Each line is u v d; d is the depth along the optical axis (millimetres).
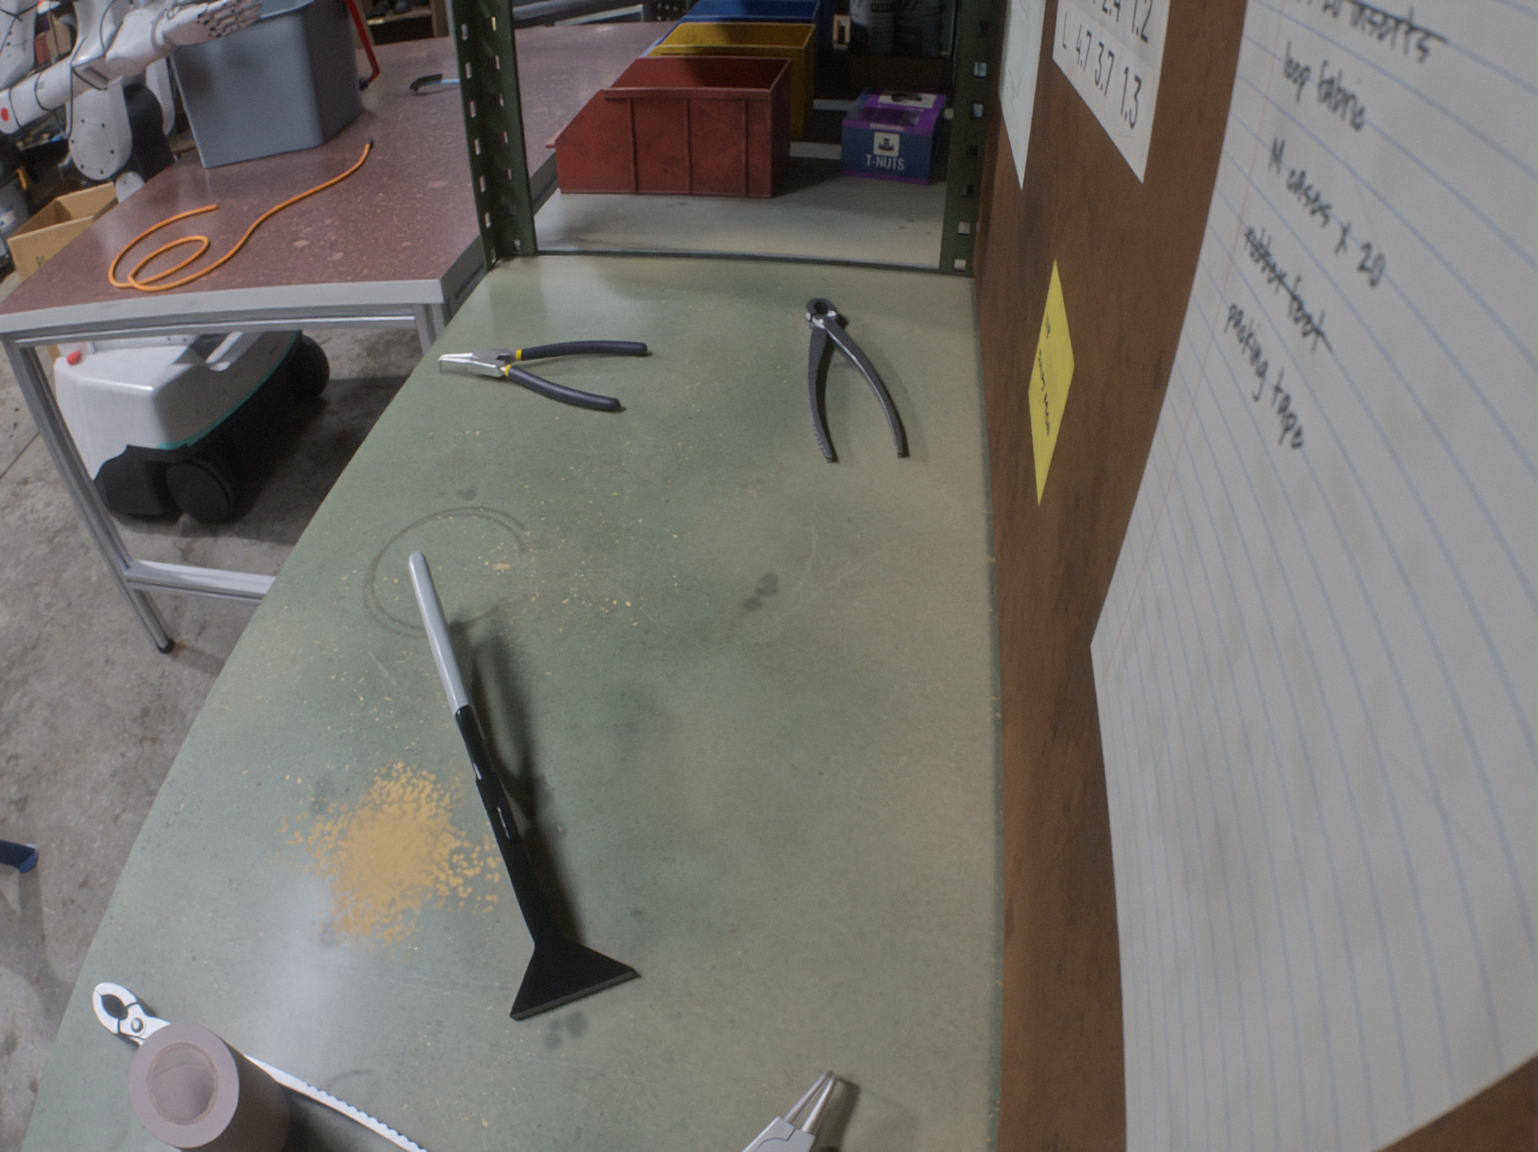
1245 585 174
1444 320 102
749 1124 343
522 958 392
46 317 1003
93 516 1302
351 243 1033
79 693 1468
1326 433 140
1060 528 369
